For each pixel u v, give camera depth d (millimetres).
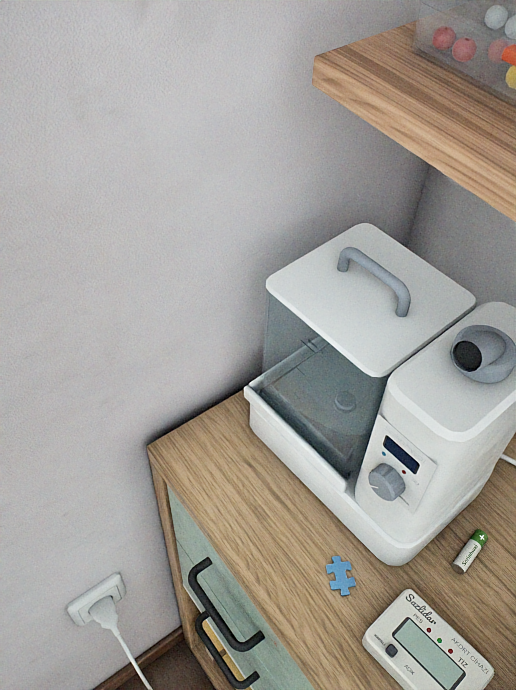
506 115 410
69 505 744
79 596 916
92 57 414
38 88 406
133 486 807
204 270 621
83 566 864
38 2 373
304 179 624
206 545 728
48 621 907
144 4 413
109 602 947
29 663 959
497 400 486
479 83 435
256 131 545
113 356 620
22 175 438
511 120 407
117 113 452
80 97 427
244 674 920
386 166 695
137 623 1130
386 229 781
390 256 599
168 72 456
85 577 889
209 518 679
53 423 630
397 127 418
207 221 579
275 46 499
